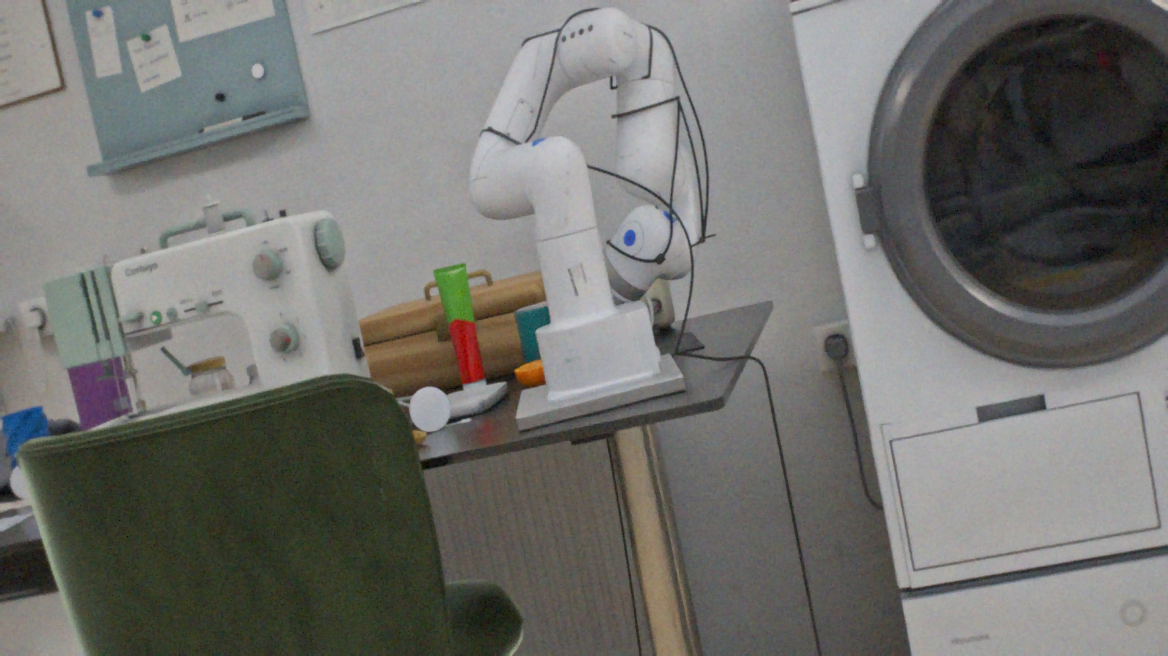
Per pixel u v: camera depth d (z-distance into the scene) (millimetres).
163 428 1432
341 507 1446
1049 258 1934
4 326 2750
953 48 1673
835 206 1772
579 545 2483
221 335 2684
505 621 1788
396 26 2517
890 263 1770
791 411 2459
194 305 1834
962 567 1803
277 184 2613
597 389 1598
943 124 1716
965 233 2257
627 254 1732
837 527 2471
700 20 2396
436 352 2101
